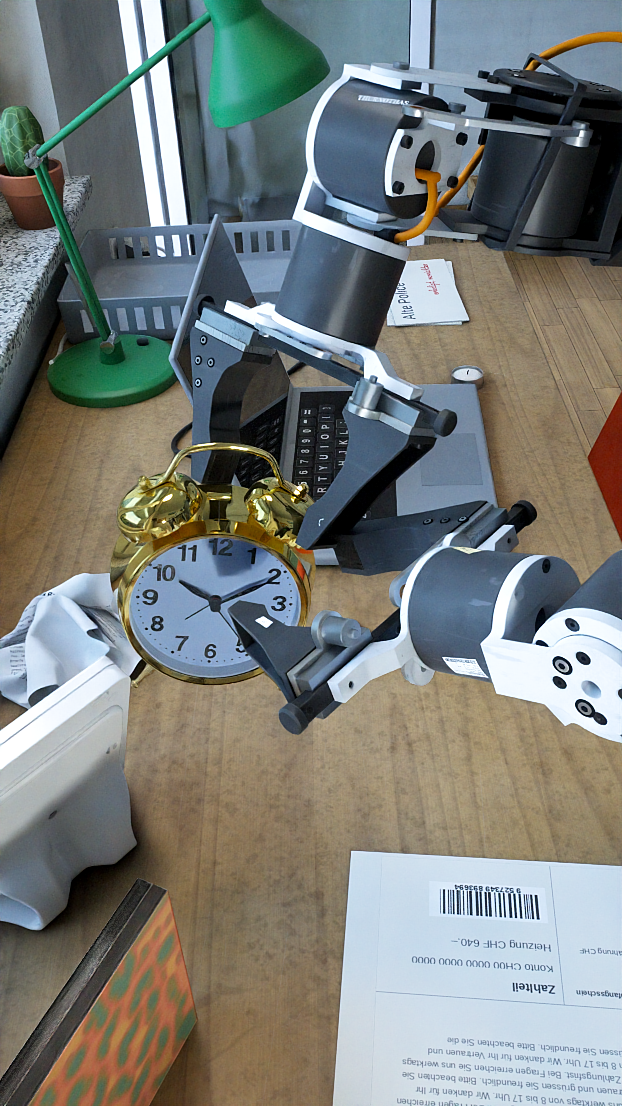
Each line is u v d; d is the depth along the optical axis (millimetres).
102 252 1539
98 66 1837
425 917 672
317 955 656
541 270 3269
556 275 3233
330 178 493
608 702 359
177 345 849
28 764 609
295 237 1527
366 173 473
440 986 635
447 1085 588
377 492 519
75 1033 482
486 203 507
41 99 1512
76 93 1656
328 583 949
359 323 497
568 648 359
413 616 426
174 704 836
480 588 404
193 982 646
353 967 647
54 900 670
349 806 747
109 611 915
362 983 639
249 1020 625
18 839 653
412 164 471
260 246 1535
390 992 633
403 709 820
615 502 1424
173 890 699
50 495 1085
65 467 1127
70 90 1616
